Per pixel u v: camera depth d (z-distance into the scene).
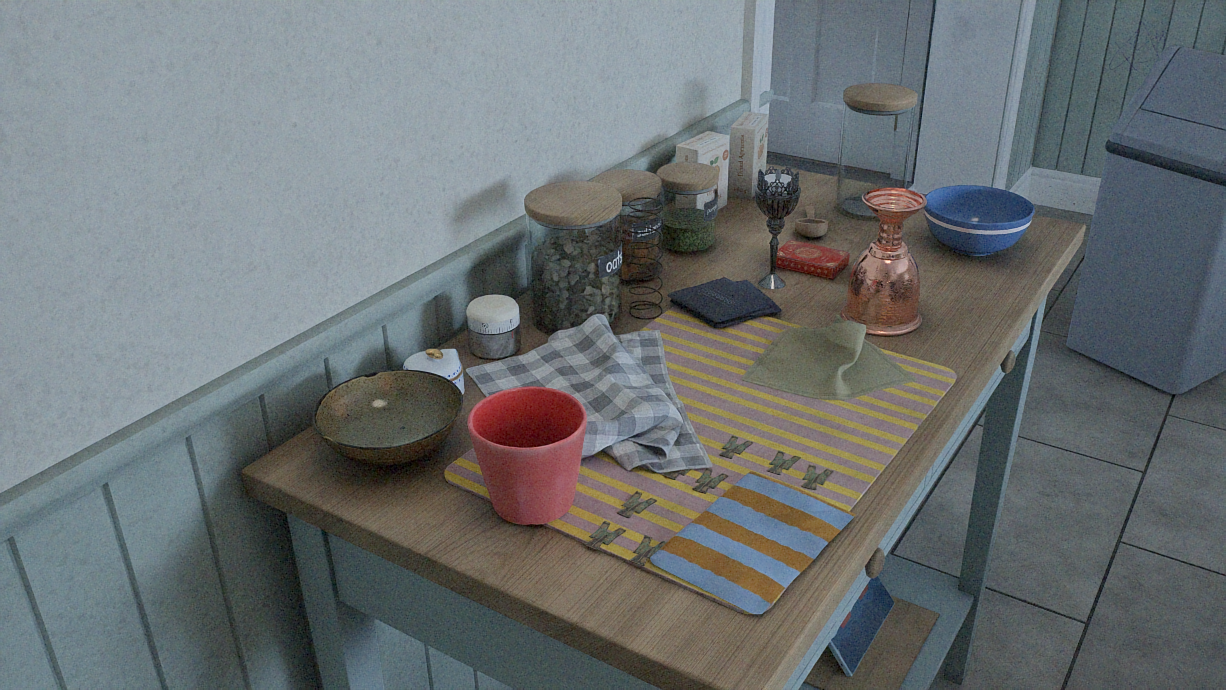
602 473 1.076
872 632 1.822
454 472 1.081
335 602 1.165
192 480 1.068
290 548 1.215
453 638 1.075
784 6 4.387
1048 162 4.052
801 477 1.066
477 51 1.276
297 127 1.077
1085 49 3.822
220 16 0.971
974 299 1.408
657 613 0.906
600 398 1.174
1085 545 2.377
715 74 1.792
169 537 1.062
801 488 1.050
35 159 0.862
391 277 1.249
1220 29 3.573
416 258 1.278
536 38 1.365
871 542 0.997
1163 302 2.834
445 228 1.309
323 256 1.151
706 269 1.500
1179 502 2.506
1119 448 2.700
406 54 1.179
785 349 1.289
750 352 1.286
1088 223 3.960
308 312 1.153
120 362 0.974
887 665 1.774
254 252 1.071
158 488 1.036
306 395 1.171
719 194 1.674
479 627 1.042
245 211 1.049
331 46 1.088
